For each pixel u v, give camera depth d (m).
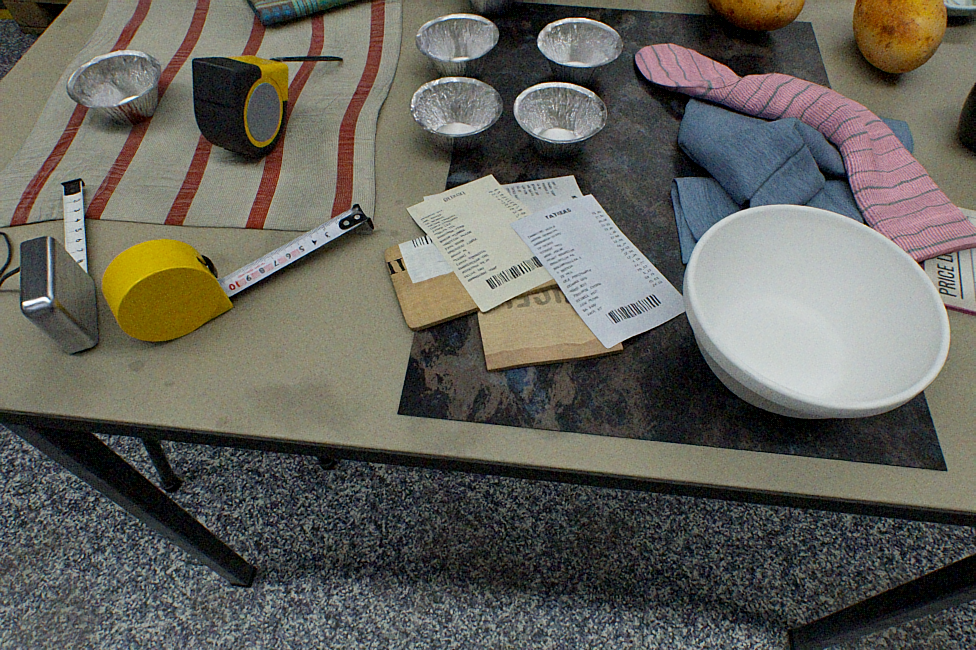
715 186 0.474
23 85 0.548
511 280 0.421
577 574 1.039
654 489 0.369
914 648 0.984
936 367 0.326
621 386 0.389
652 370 0.396
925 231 0.449
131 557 1.046
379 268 0.440
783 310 0.415
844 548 1.067
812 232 0.395
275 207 0.469
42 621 0.991
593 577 1.037
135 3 0.619
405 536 1.070
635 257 0.446
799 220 0.393
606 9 0.623
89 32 0.594
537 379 0.391
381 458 0.375
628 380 0.391
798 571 1.046
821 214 0.387
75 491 1.107
